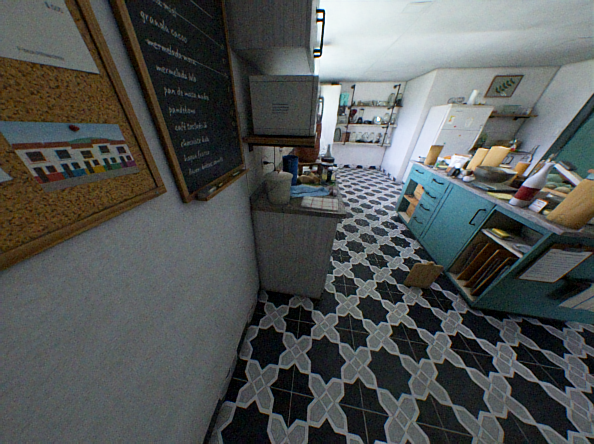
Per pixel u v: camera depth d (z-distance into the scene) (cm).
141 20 33.8
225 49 62.5
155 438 49.7
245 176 95.1
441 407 93.0
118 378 37.5
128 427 41.0
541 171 101.5
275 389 98.2
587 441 83.8
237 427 86.0
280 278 141.1
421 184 213.0
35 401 25.7
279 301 145.1
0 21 19.3
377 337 122.4
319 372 105.0
